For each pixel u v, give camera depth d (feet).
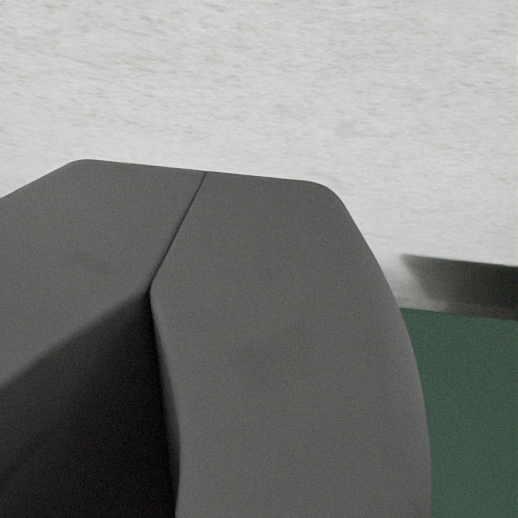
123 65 1.177
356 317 0.389
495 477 2.220
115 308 0.393
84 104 1.372
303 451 0.339
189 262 0.415
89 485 0.419
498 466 2.222
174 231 0.432
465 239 2.043
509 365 2.246
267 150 1.502
